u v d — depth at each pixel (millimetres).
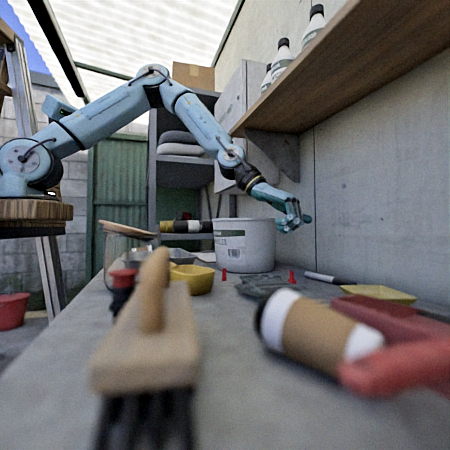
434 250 419
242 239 661
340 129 622
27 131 881
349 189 593
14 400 184
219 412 172
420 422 163
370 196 538
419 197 443
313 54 415
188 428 141
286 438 151
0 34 847
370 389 121
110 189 2814
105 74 2014
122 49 1772
